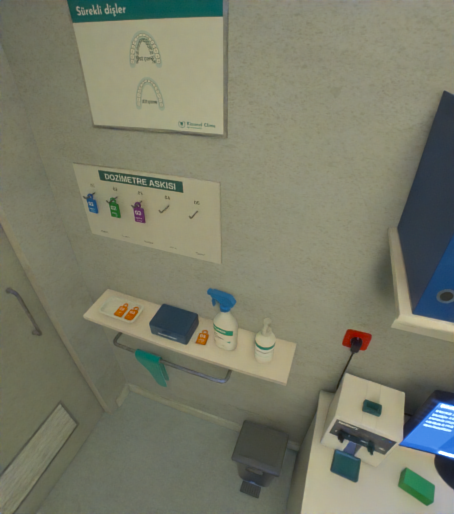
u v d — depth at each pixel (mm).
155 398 1824
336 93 597
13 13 717
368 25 511
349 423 852
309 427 1344
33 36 734
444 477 910
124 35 654
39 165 984
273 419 1496
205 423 1745
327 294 909
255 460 1280
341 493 884
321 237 806
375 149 634
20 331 1090
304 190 747
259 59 607
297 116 651
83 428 1573
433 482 906
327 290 901
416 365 957
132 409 1796
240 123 702
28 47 757
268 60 602
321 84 597
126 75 710
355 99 591
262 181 771
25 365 1137
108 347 1605
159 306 1216
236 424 1666
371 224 737
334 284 880
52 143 928
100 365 1559
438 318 478
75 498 1409
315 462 958
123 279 1213
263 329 908
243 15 567
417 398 1051
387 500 869
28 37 741
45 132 911
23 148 911
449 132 464
